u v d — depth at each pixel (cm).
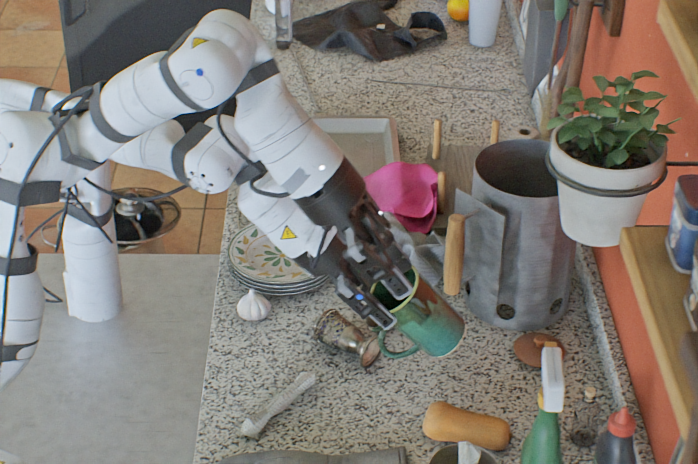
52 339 221.0
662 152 150.9
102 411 206.1
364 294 164.3
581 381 201.3
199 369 215.0
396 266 142.9
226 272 223.8
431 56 295.0
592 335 210.9
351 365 203.6
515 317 210.1
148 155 160.2
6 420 204.2
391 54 294.0
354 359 204.8
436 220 234.9
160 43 351.7
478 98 278.4
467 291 220.3
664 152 150.7
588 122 147.9
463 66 291.0
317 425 192.0
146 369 214.8
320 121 264.1
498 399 197.4
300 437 189.8
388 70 288.8
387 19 308.5
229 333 209.8
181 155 156.6
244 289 219.8
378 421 192.9
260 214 160.9
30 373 213.6
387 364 203.9
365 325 212.1
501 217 195.9
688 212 125.4
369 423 192.5
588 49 226.5
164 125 160.6
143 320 225.7
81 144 145.6
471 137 264.3
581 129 148.3
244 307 210.8
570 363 204.9
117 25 346.2
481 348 207.6
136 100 131.6
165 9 346.2
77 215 213.5
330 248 164.0
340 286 163.0
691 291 122.7
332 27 306.1
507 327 211.6
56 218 399.0
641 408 187.4
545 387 162.2
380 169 248.1
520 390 199.3
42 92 166.1
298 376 197.7
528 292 206.9
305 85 282.2
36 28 511.2
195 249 386.2
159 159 159.5
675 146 169.3
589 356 206.4
